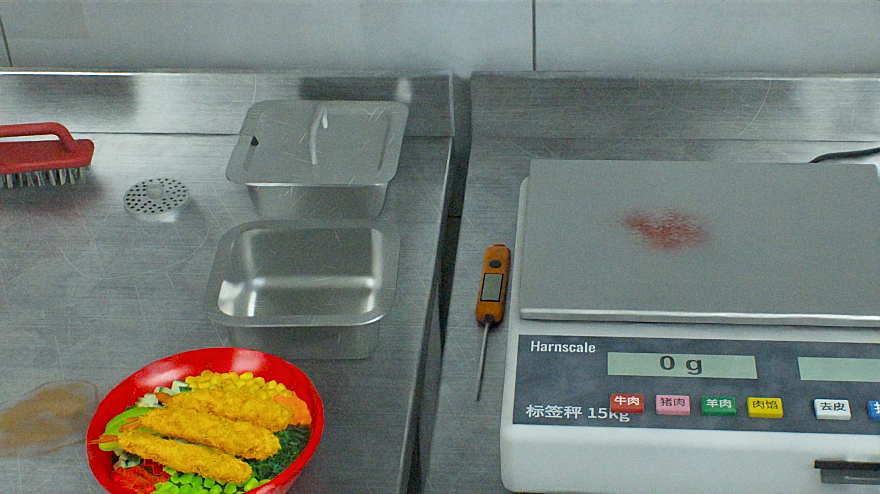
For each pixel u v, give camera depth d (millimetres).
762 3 1557
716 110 1609
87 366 1367
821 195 1358
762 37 1580
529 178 1405
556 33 1599
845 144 1614
